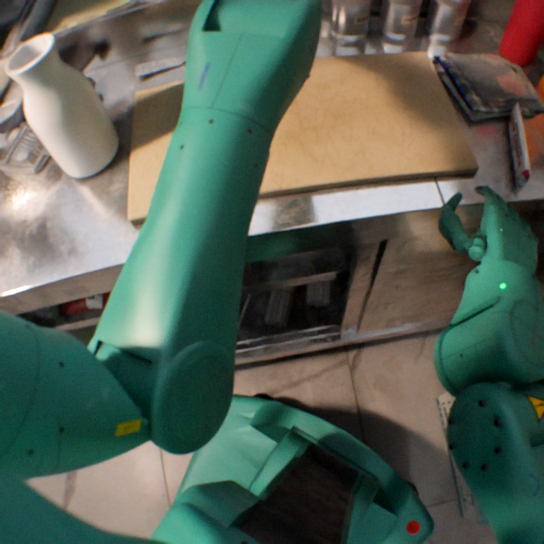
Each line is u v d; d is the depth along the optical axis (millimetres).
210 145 300
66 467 228
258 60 298
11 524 73
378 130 595
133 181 573
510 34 615
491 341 363
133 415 264
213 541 258
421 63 636
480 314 396
